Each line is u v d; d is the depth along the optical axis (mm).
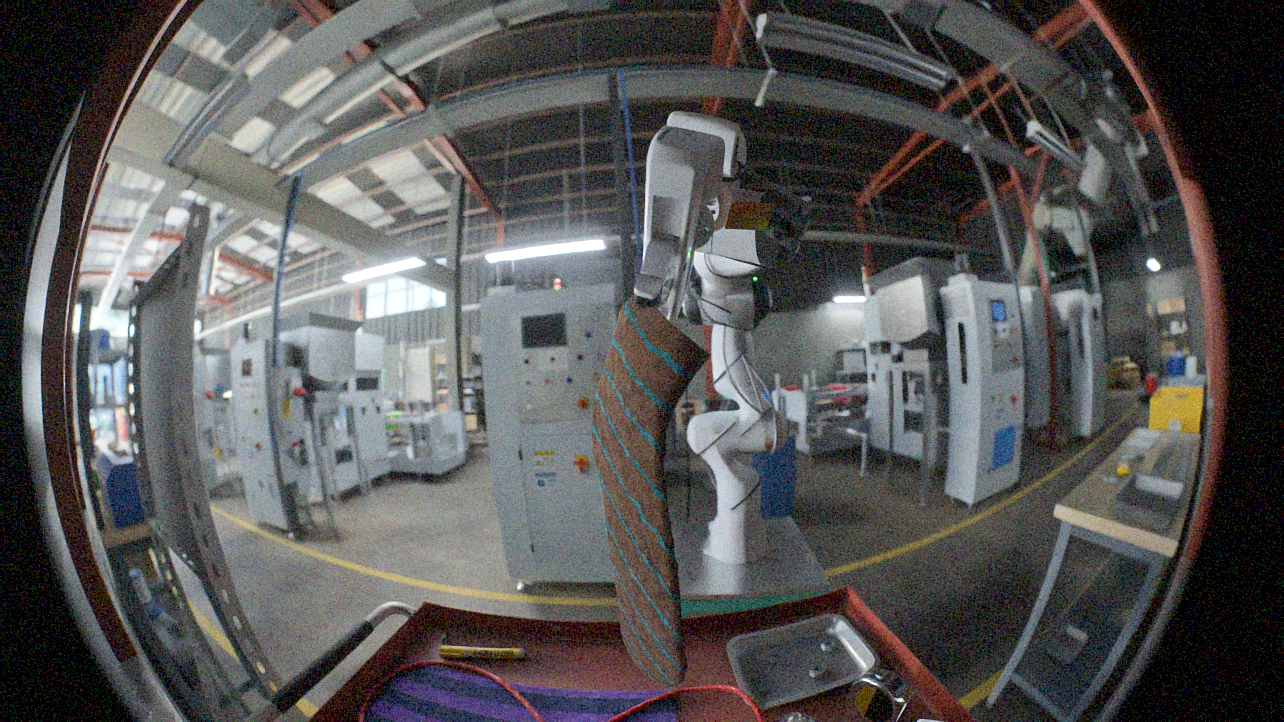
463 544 2162
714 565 746
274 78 1177
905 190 6956
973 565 1024
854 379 7611
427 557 1913
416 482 3637
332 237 2756
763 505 2286
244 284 8353
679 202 220
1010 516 1221
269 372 1793
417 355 5731
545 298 1636
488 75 4133
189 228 221
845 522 1988
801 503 2478
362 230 3239
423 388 5708
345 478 2583
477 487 3543
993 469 1458
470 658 345
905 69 1005
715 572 714
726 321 778
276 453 1746
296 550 1602
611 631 407
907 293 2024
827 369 7660
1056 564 309
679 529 977
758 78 1721
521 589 1624
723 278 628
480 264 8206
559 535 1604
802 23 952
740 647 347
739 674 288
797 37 1032
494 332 1645
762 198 367
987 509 1436
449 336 5636
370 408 3423
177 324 222
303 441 1963
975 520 1391
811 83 1702
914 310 1968
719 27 3359
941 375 1899
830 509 2250
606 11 3175
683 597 641
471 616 418
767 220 302
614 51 3993
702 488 3195
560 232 8015
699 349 216
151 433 269
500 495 1624
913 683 192
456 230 5687
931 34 2290
